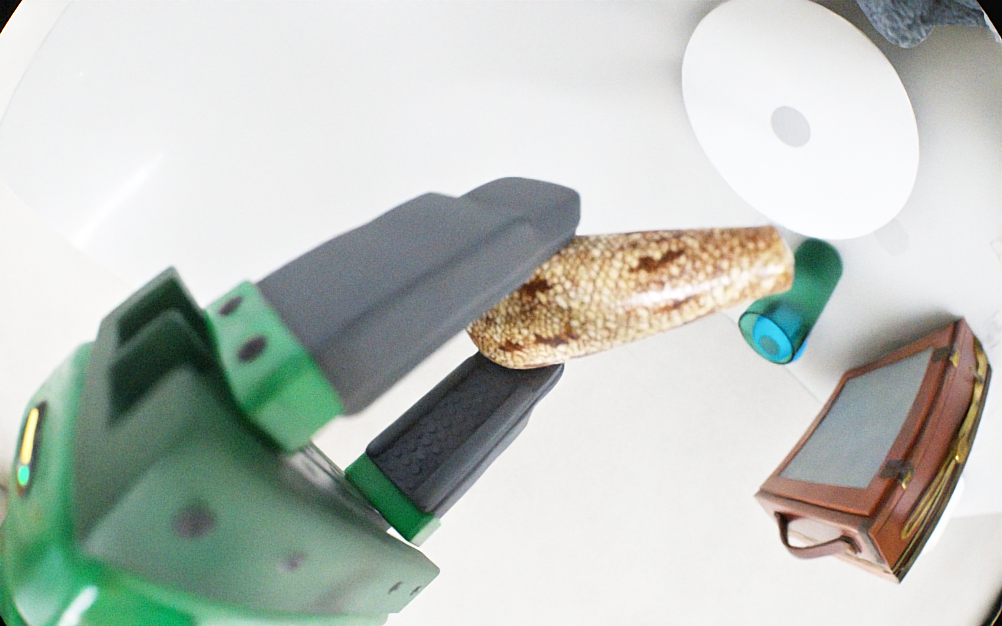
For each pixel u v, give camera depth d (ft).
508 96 1.388
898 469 0.324
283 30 0.855
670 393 1.886
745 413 1.632
